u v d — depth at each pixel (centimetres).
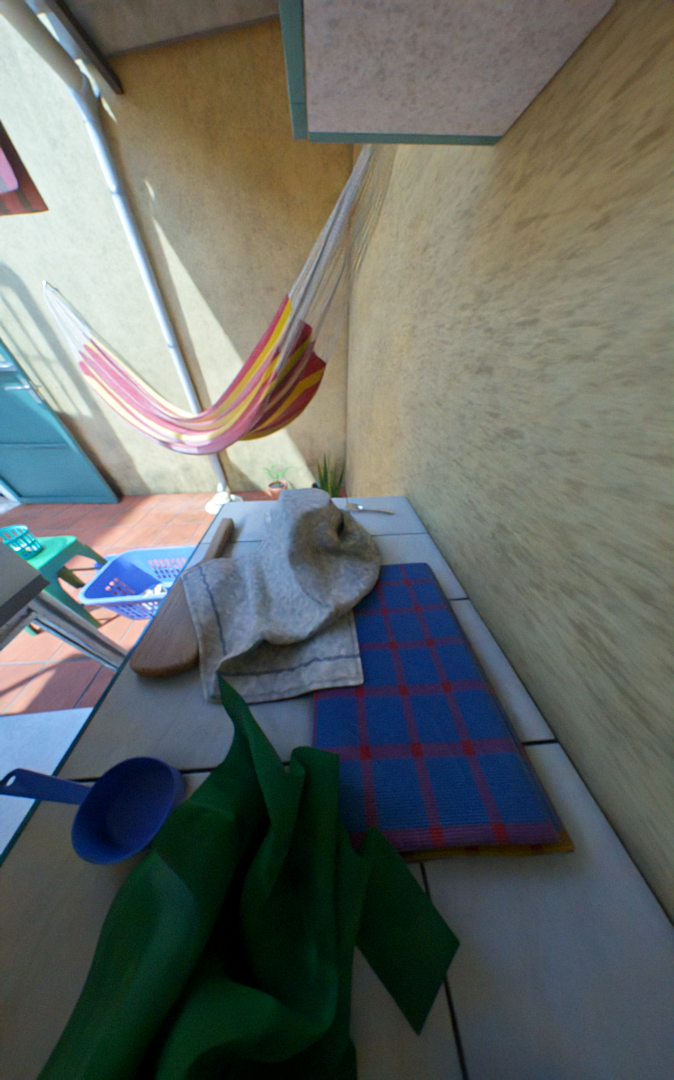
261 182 128.8
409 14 18.2
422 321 52.7
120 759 24.1
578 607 22.6
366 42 19.8
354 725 24.3
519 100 24.5
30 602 38.1
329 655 29.6
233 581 41.3
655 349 16.6
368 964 15.9
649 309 16.8
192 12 94.3
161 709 27.5
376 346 94.2
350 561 40.1
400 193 61.9
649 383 17.0
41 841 20.1
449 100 24.4
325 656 29.6
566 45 20.1
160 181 126.7
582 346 21.2
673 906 17.0
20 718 76.7
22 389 163.8
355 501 65.8
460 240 37.9
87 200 129.2
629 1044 14.0
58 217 132.3
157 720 26.7
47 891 18.2
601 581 20.6
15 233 134.9
